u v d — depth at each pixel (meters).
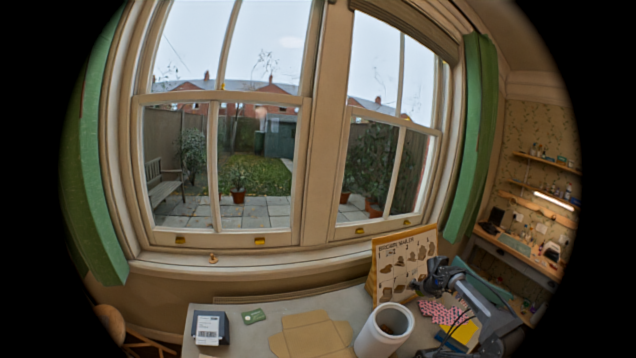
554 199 0.641
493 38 0.718
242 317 0.501
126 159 0.428
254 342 0.411
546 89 0.640
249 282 0.683
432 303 0.591
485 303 0.205
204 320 0.385
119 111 0.365
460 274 0.325
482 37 0.589
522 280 0.871
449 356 0.188
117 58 0.255
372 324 0.376
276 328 0.488
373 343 0.341
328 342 0.451
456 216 0.902
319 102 0.651
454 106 0.905
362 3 0.529
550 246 0.576
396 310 0.431
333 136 0.710
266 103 0.614
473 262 1.586
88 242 0.213
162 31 0.387
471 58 0.693
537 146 0.892
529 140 0.983
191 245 0.634
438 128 1.010
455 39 0.716
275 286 0.738
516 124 1.117
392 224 1.016
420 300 0.629
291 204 0.766
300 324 0.520
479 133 0.752
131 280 0.457
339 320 0.553
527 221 0.992
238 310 0.529
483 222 1.282
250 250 0.727
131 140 0.432
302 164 0.716
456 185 1.050
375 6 0.541
